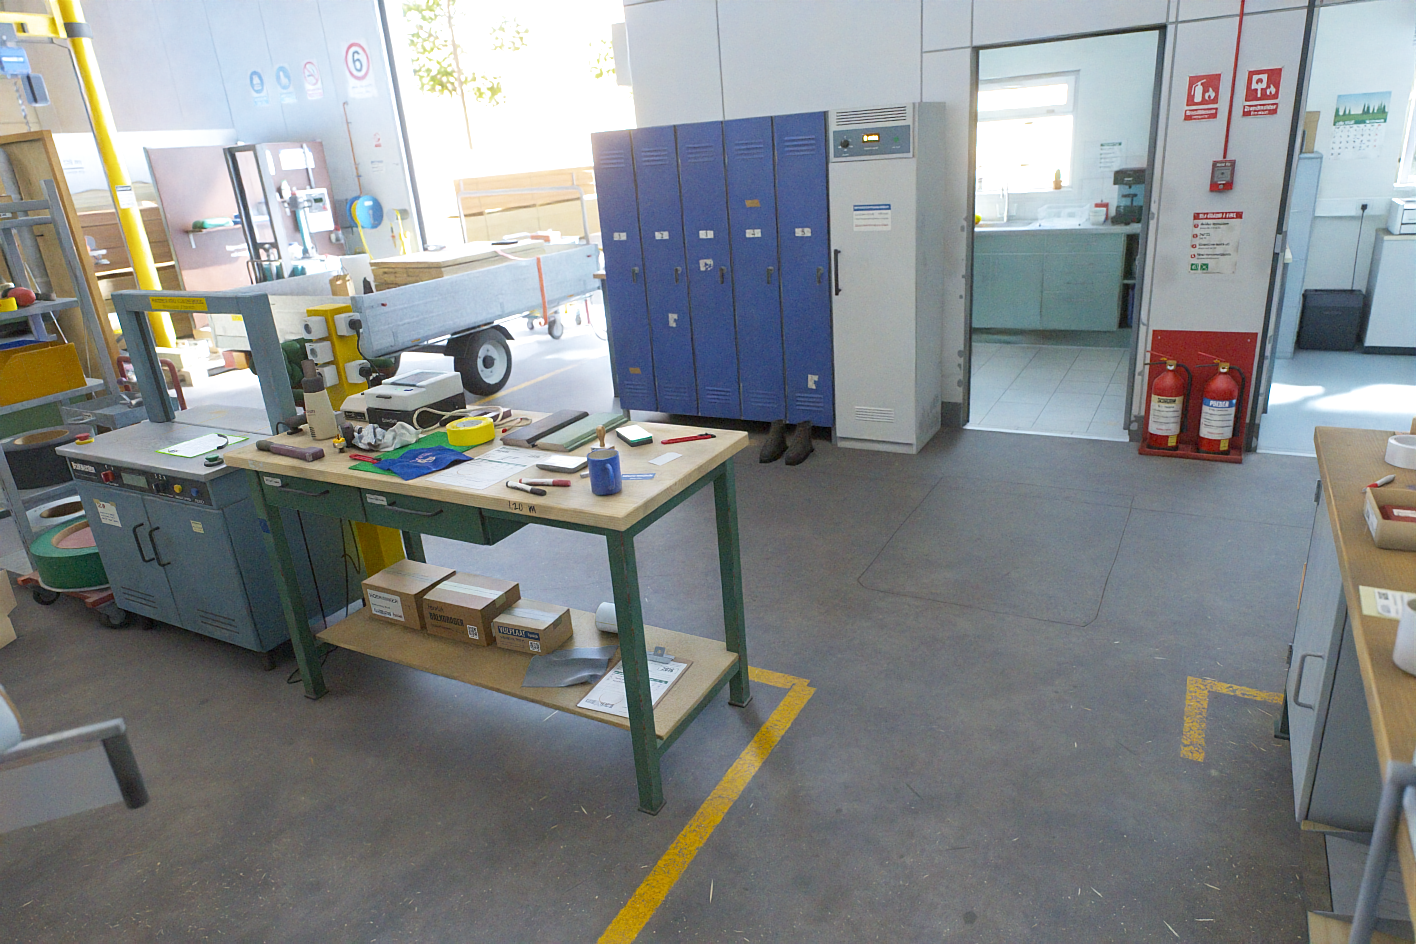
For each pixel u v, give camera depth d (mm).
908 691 2865
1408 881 979
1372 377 5640
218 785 2675
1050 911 2033
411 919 2146
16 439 4115
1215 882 2075
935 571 3621
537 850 2329
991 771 2484
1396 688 1260
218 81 11230
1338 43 5958
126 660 3424
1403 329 5950
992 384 6125
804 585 3591
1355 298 6133
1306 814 1982
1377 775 1880
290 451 2667
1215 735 2557
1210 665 2877
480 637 2928
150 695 3176
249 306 3049
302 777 2682
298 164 9948
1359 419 4934
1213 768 2431
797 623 3315
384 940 2094
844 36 4866
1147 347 4667
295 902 2223
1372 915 1082
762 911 2092
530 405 6496
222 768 2751
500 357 6884
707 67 5297
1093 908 2032
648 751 2351
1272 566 3456
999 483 4448
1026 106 7018
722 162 4919
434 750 2758
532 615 2900
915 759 2555
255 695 3126
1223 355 4505
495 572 3914
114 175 8092
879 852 2236
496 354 6858
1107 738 2579
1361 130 6051
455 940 2079
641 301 5483
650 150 5101
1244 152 4185
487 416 2847
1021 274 6862
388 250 10809
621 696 2604
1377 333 6025
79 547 3680
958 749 2582
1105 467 4544
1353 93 6008
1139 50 6501
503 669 2795
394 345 5823
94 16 11950
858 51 4857
